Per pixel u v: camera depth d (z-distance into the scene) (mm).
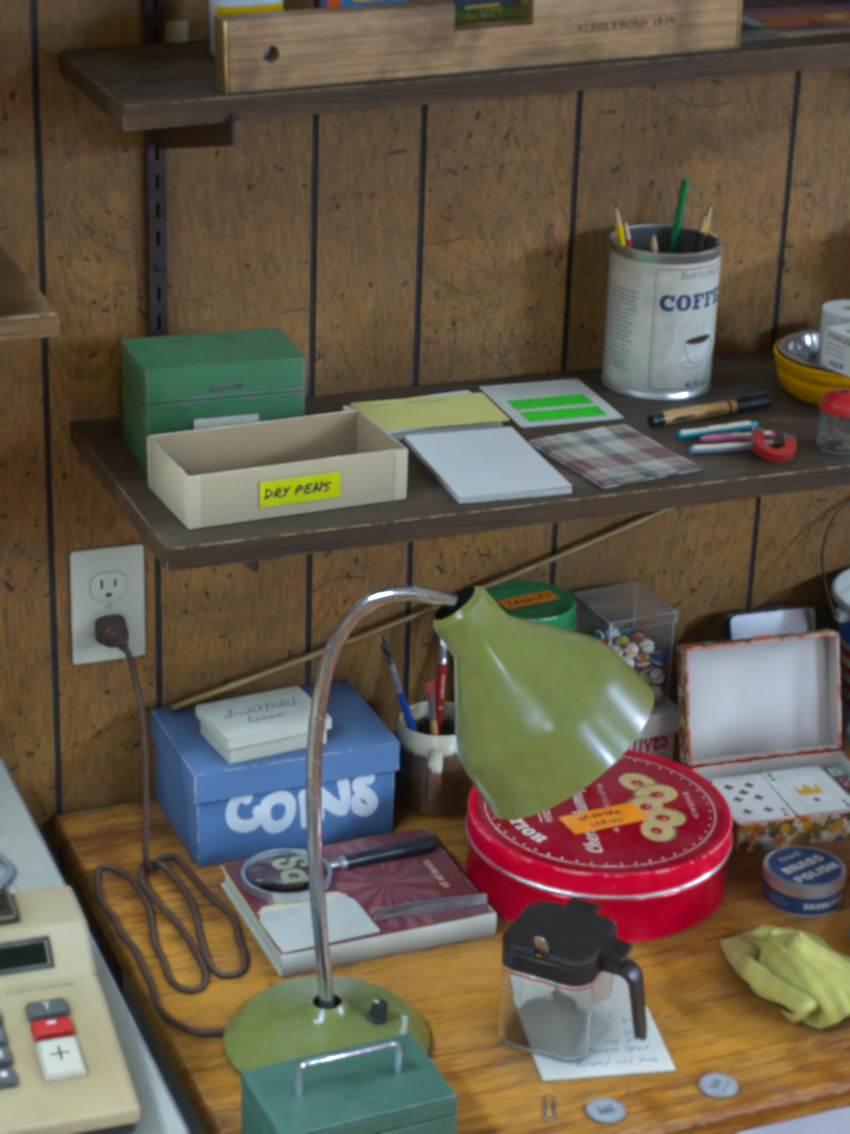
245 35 1837
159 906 2114
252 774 2170
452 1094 1773
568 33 1945
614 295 2209
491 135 2182
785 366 2211
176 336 2048
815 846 2263
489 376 2278
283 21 1845
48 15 1986
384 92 1890
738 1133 1944
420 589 1775
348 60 1878
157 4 2006
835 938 2114
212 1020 1965
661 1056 1936
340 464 1928
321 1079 1785
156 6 2018
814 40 2044
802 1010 1960
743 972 2011
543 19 1931
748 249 2334
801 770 2357
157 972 2028
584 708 1748
